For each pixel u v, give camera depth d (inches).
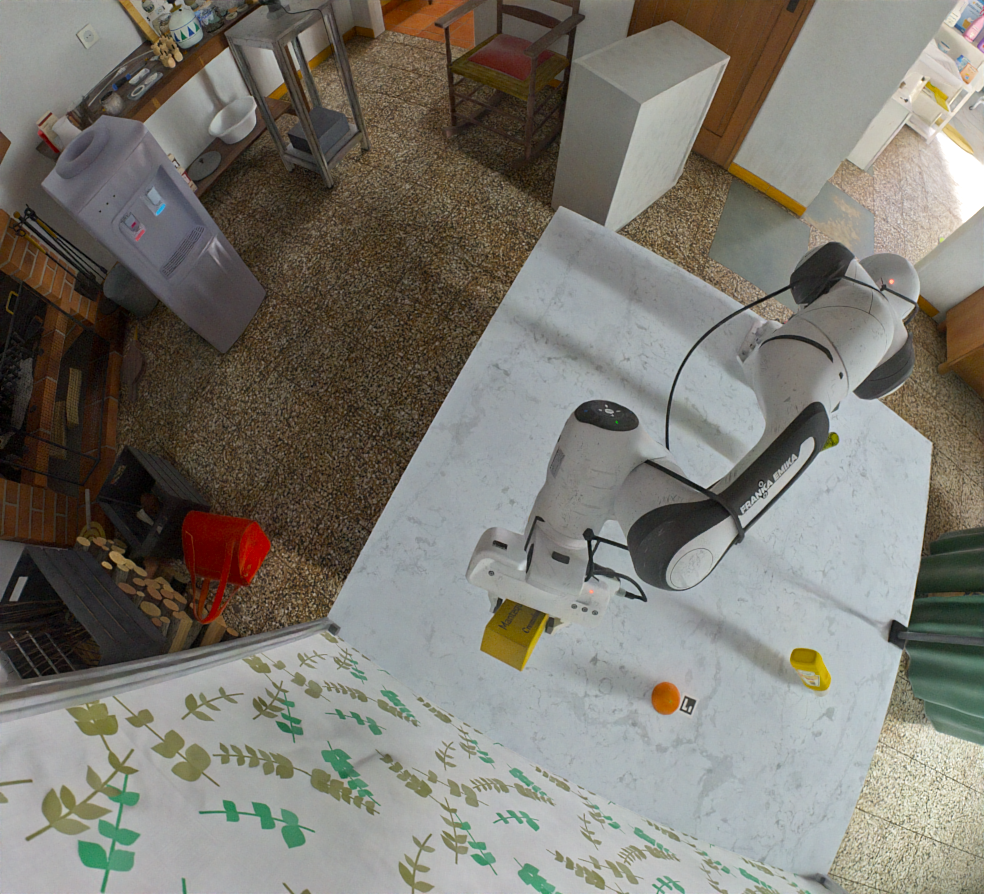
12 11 32.22
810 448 13.99
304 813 12.00
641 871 18.84
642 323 39.96
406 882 11.41
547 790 25.08
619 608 32.50
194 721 12.54
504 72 67.45
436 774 20.17
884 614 31.46
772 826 26.47
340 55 63.74
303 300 73.96
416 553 33.75
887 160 93.41
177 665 13.77
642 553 14.93
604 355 38.89
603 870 17.65
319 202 81.26
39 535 49.18
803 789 27.26
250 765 12.54
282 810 11.48
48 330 57.95
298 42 65.67
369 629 31.94
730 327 40.07
